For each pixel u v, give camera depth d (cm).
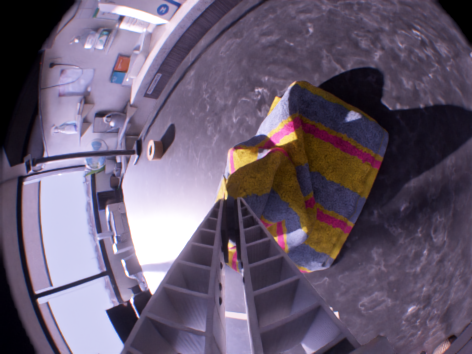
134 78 34.8
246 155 16.3
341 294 16.3
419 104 8.6
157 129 34.0
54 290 42.4
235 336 28.5
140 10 13.4
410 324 10.7
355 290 15.3
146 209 43.0
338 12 10.0
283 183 14.0
